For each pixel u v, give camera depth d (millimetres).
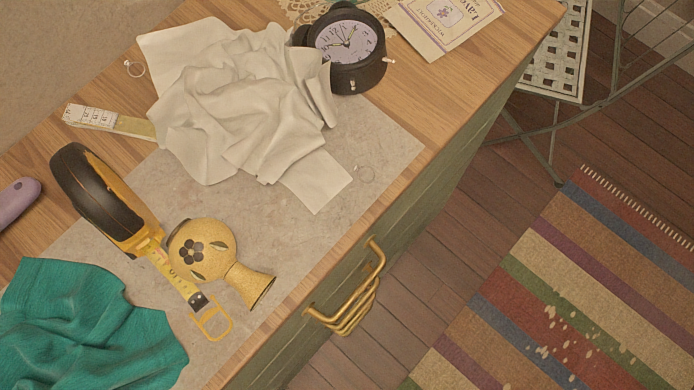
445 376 1324
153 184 524
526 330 1358
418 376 1324
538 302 1381
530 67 1093
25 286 482
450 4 579
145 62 570
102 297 482
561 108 1566
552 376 1322
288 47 532
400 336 1362
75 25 505
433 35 569
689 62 1569
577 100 1077
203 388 464
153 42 545
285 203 517
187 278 452
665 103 1569
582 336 1353
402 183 524
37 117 545
